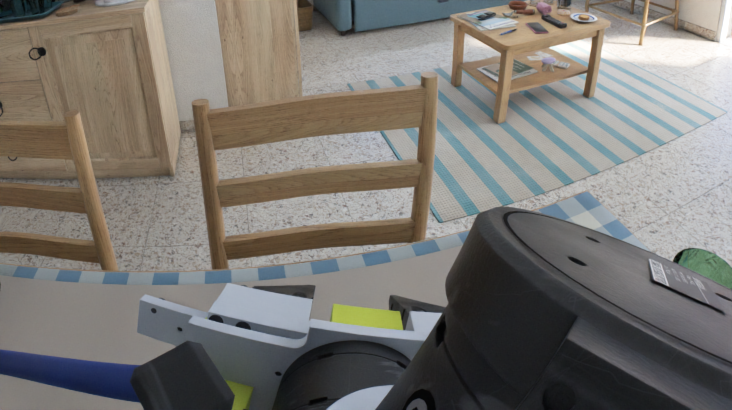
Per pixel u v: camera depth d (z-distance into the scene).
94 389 0.054
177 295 0.445
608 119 1.275
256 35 2.151
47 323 0.420
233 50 2.187
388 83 2.270
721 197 0.600
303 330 0.130
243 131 0.612
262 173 1.751
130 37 1.706
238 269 0.473
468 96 1.891
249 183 0.619
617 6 2.302
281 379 0.118
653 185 0.840
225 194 0.628
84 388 0.056
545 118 1.486
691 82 1.166
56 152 0.666
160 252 1.390
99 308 0.439
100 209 0.667
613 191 0.931
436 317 0.126
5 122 0.686
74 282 0.486
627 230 0.289
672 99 1.148
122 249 1.432
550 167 1.197
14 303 0.454
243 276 0.460
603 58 1.737
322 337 0.117
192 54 2.139
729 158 0.689
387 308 0.353
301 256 1.236
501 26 1.664
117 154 1.850
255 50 2.170
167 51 2.154
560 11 1.608
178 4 2.087
